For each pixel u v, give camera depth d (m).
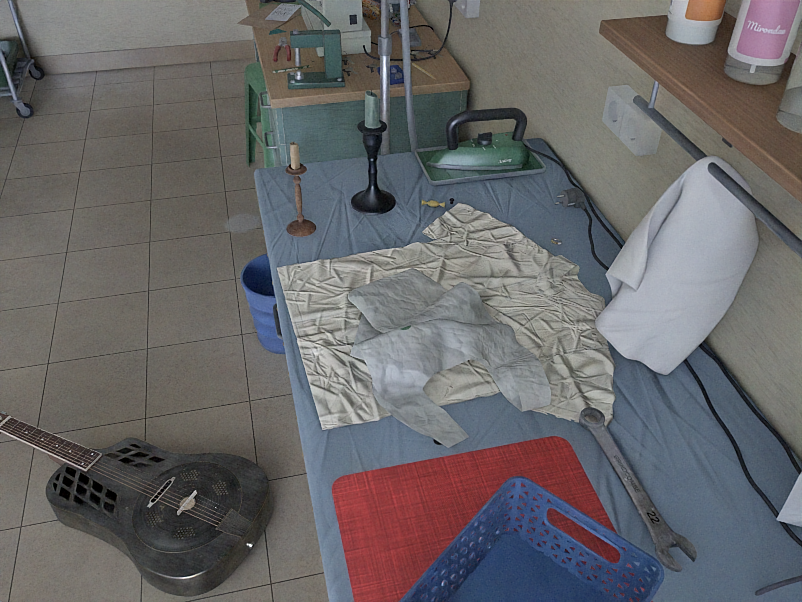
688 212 0.985
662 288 1.038
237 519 1.806
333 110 2.208
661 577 0.810
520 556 0.948
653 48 1.003
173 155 3.378
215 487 1.880
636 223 1.464
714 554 0.961
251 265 2.355
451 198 1.582
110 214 3.010
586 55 1.566
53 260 2.774
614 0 1.426
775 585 0.908
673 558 0.946
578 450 1.088
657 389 1.182
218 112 3.709
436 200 1.597
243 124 3.614
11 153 3.379
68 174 3.244
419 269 1.407
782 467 1.068
